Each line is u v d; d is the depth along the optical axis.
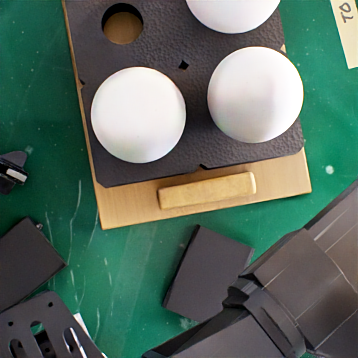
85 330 0.464
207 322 0.353
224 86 0.445
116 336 0.546
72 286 0.547
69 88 0.554
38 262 0.534
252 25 0.468
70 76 0.555
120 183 0.520
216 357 0.315
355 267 0.346
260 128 0.448
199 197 0.513
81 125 0.553
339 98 0.559
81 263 0.548
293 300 0.331
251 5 0.445
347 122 0.558
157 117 0.437
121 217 0.541
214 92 0.454
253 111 0.440
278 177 0.545
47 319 0.418
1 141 0.551
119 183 0.520
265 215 0.553
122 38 0.548
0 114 0.552
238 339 0.318
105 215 0.541
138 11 0.529
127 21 0.549
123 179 0.521
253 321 0.321
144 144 0.442
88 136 0.522
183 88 0.525
